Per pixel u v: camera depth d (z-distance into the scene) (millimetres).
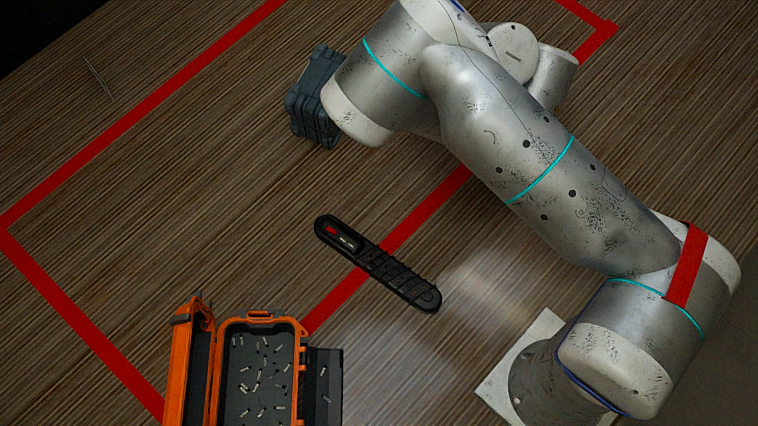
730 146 1246
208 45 1350
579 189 675
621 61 1325
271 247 1172
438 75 687
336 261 1160
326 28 1365
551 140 676
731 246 1165
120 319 1122
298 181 1224
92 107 1293
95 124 1277
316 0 1394
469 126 674
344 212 1198
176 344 917
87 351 1100
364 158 1242
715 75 1310
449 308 1125
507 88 676
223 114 1283
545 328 1092
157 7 1391
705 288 682
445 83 688
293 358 1052
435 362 1088
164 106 1292
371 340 1104
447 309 1124
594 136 1257
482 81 674
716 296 687
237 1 1395
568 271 1149
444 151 1246
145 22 1375
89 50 1348
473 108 671
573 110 1280
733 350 1907
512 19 1370
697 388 1865
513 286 1139
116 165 1241
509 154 674
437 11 665
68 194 1217
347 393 1070
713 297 685
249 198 1211
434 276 1148
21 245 1177
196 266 1159
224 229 1186
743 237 1172
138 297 1137
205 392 1008
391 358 1092
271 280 1147
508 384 1051
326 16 1377
